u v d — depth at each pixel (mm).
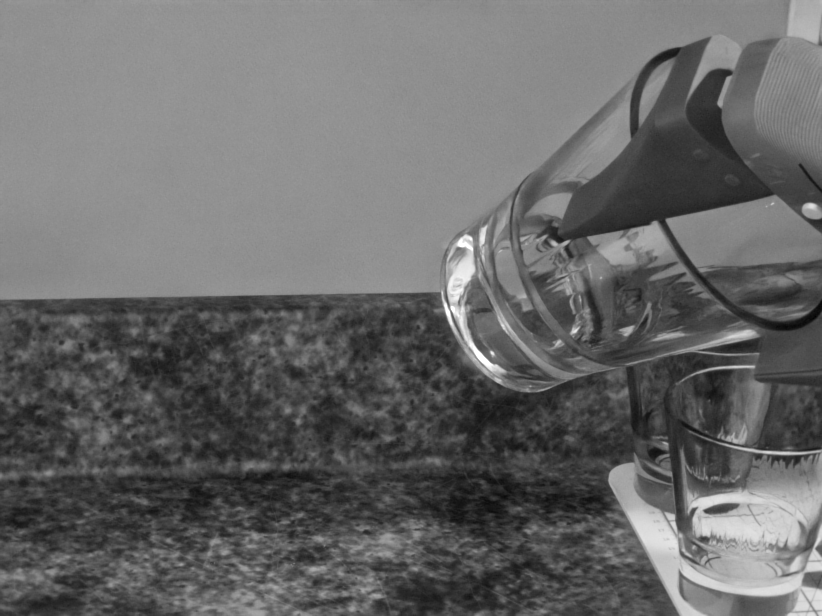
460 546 1154
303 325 1189
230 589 1101
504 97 1181
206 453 1211
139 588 1097
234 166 1171
